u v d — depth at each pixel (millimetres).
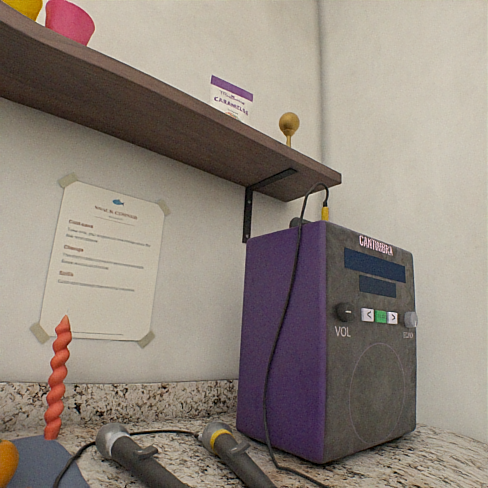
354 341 525
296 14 1252
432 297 801
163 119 652
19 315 567
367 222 990
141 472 367
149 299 715
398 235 906
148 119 655
